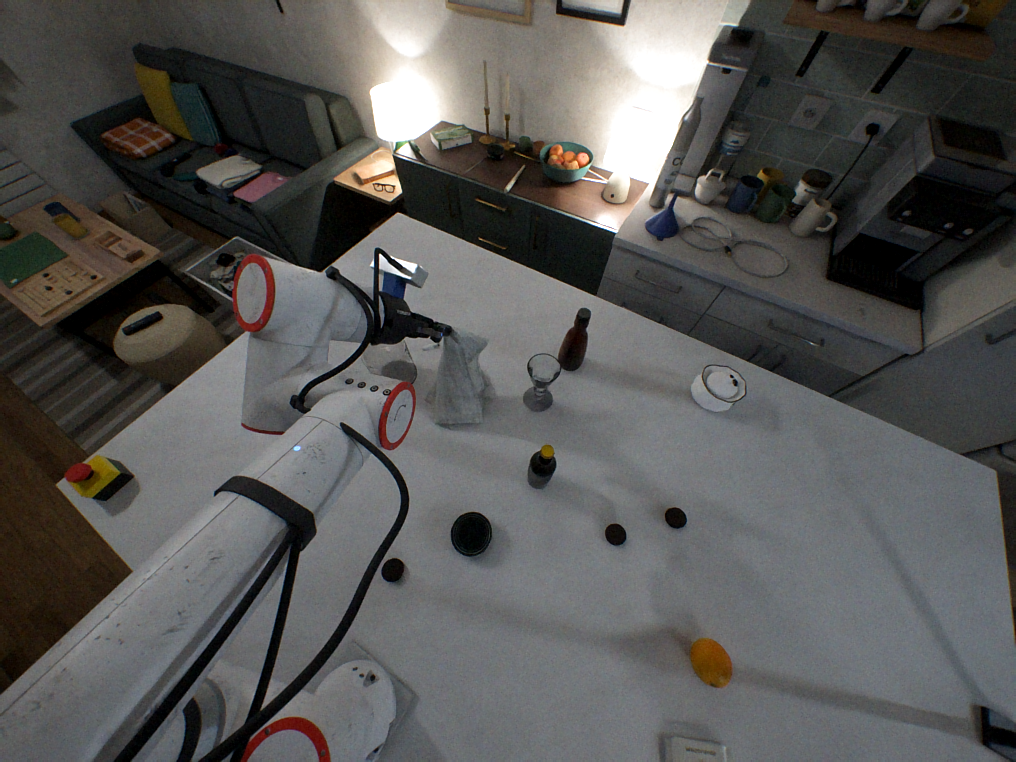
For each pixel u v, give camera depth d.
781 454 0.792
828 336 1.029
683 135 1.006
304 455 0.274
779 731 0.551
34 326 2.049
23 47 1.965
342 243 2.201
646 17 1.112
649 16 1.106
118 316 1.911
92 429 1.713
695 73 1.155
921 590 0.653
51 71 2.088
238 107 2.039
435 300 1.028
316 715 0.412
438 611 0.634
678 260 1.075
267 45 1.988
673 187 1.246
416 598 0.644
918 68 0.909
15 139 2.087
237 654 0.597
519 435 0.812
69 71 2.147
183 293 2.017
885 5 0.774
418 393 0.867
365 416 0.330
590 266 1.515
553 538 0.699
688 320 1.253
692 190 1.268
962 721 0.556
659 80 1.218
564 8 1.185
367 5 1.531
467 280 1.071
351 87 1.917
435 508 0.726
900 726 0.553
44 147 2.197
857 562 0.678
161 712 0.158
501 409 0.846
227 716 0.394
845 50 0.951
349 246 2.441
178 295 2.009
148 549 0.680
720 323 1.192
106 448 0.786
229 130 2.229
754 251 1.096
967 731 0.549
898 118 0.989
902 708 0.565
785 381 0.893
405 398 0.375
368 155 2.073
